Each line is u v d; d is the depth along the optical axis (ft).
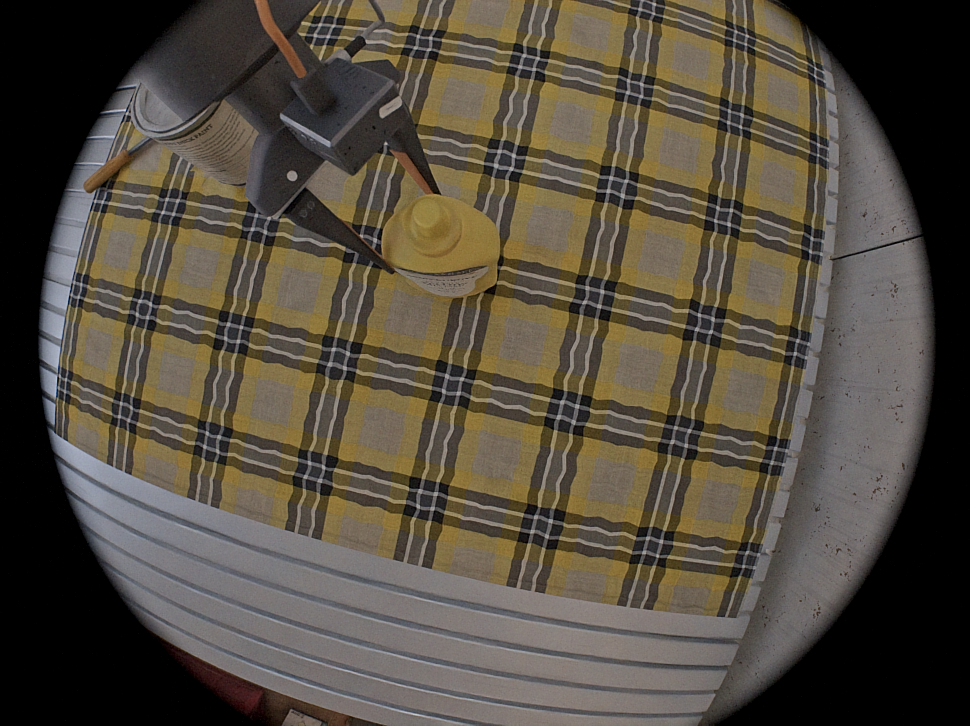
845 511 1.245
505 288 1.401
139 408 1.387
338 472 1.382
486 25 1.431
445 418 1.388
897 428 1.107
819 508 1.376
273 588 1.379
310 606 1.370
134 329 1.396
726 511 1.379
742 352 1.395
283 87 0.590
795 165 1.417
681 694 1.366
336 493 1.380
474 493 1.380
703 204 1.411
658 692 1.377
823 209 1.412
